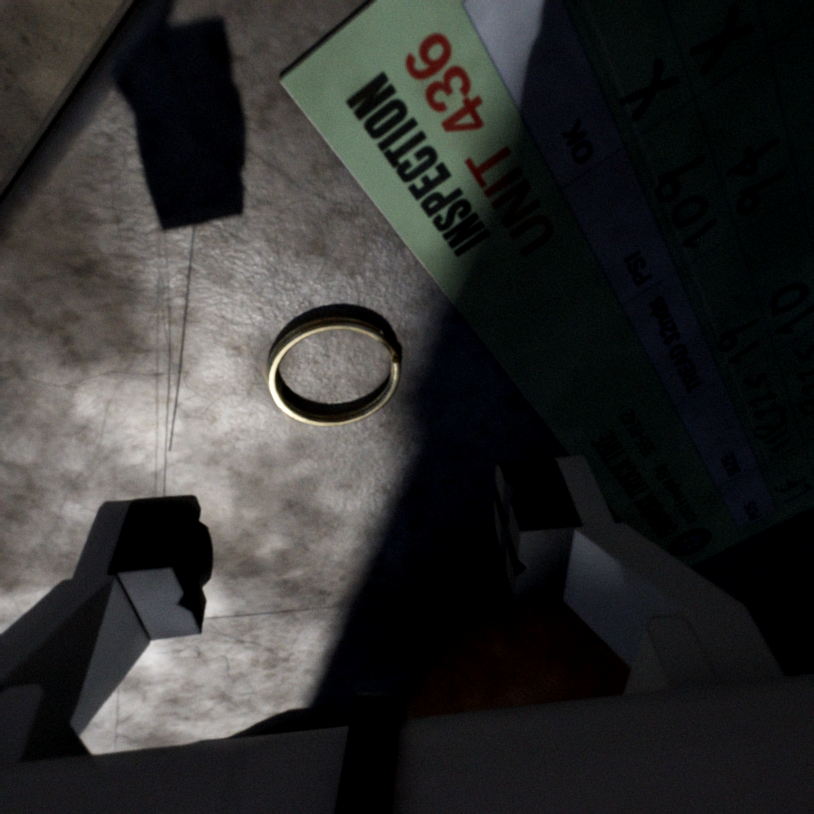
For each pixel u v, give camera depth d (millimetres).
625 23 112
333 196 124
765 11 115
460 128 119
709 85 122
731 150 132
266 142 115
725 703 68
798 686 69
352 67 109
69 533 170
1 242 118
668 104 123
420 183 124
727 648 80
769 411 189
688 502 213
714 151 131
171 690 232
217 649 220
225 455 162
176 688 232
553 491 104
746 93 124
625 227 139
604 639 103
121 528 103
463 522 199
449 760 64
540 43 111
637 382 171
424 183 124
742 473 208
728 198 139
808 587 274
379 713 68
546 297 147
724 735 65
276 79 109
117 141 110
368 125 115
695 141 129
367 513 187
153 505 106
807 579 269
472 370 159
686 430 188
